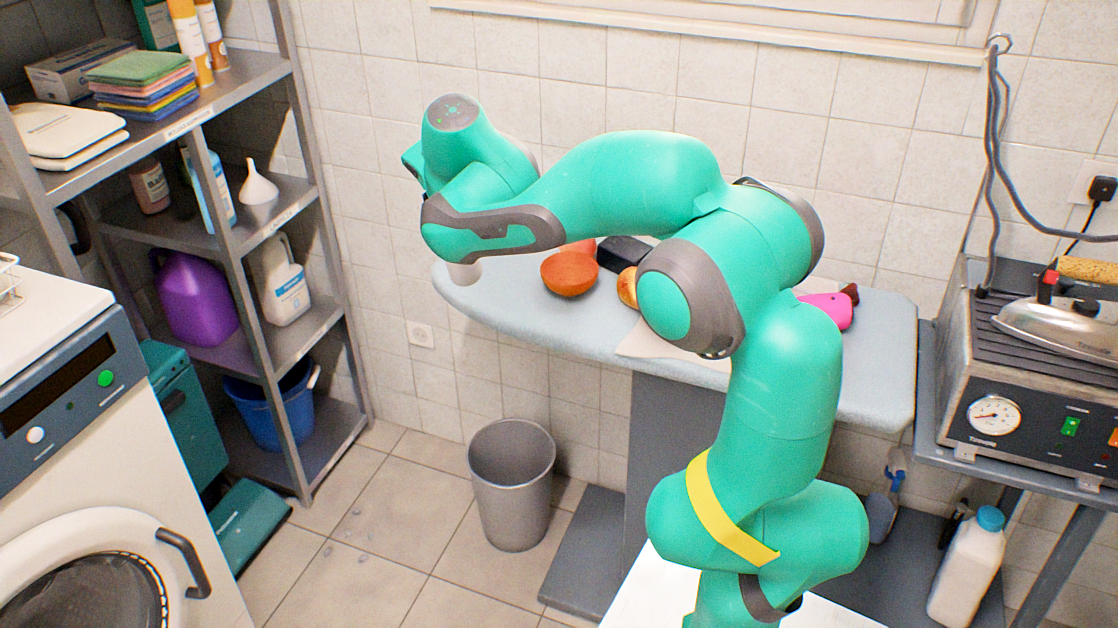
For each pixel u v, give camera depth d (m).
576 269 1.634
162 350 1.942
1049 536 1.836
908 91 1.416
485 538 2.214
